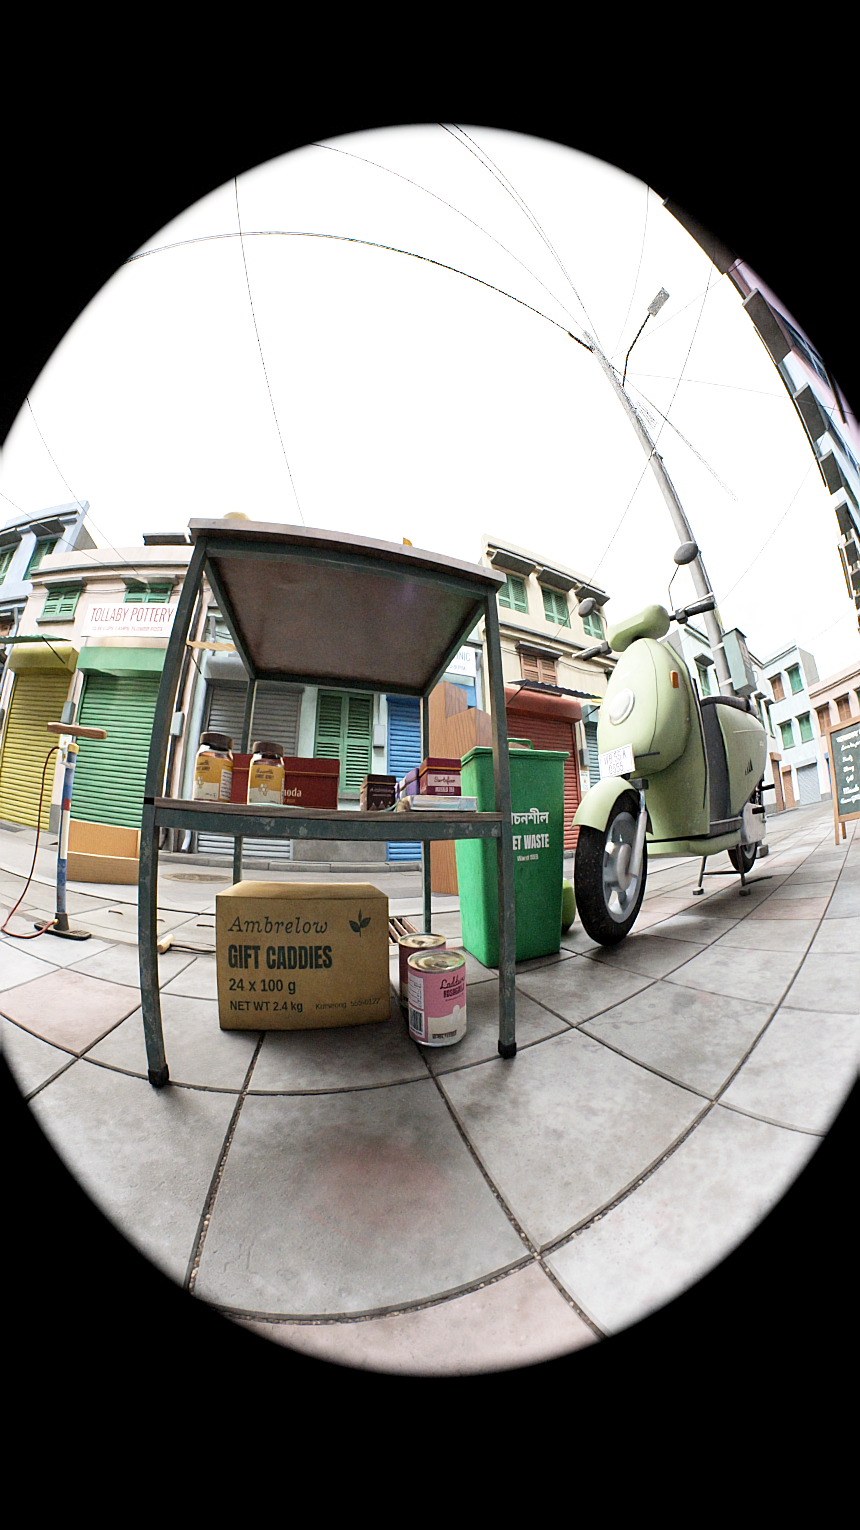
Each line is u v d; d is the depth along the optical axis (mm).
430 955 613
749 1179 114
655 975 634
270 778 506
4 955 290
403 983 655
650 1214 144
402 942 701
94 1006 358
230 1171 199
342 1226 175
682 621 1079
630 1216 151
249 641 743
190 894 1604
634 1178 189
